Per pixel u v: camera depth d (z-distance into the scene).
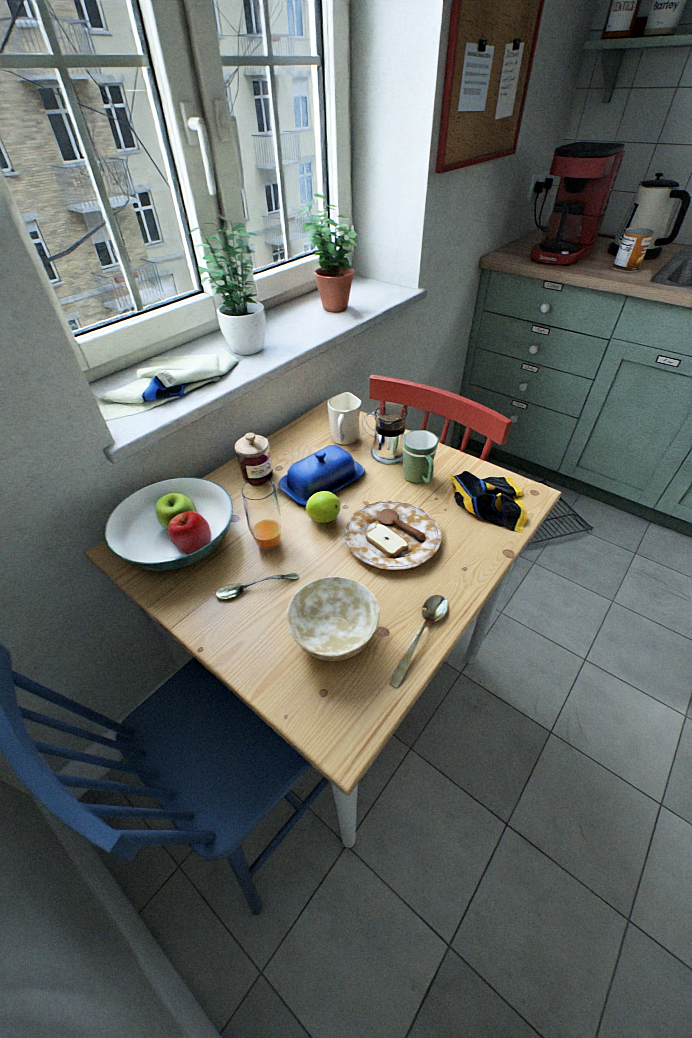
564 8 1.441
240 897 1.088
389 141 1.287
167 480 0.946
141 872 1.127
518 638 1.568
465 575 0.837
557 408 1.887
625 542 1.874
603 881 1.095
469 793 1.235
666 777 1.252
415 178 1.298
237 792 0.847
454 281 1.652
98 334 1.020
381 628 0.761
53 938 0.699
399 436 1.039
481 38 1.183
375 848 1.151
